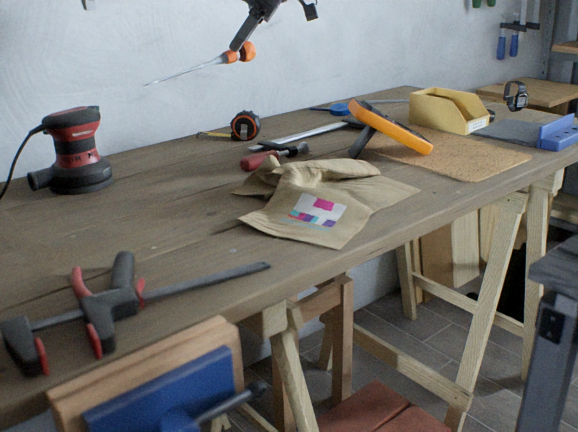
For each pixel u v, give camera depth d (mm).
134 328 681
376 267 2129
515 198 1279
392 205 981
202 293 747
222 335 664
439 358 1863
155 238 899
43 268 823
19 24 1124
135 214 987
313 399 1716
